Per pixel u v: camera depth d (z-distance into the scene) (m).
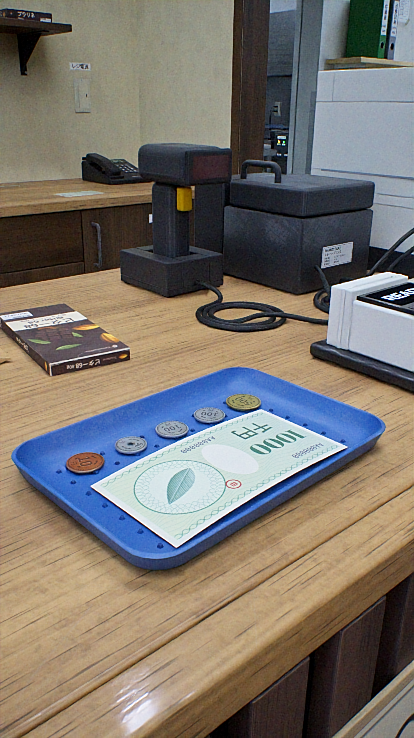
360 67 3.359
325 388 0.509
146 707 0.236
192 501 0.347
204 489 0.357
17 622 0.273
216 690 0.250
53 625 0.272
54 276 1.923
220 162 0.701
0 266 1.800
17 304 0.713
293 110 3.327
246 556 0.316
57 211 1.857
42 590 0.292
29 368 0.539
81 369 0.536
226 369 0.497
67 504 0.326
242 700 0.266
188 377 0.526
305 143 3.318
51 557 0.313
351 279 0.758
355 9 3.129
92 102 2.417
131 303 0.722
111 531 0.328
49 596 0.288
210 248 0.858
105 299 0.736
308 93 3.226
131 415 0.436
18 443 0.419
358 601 0.313
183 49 2.280
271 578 0.302
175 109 2.393
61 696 0.239
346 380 0.524
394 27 3.118
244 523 0.327
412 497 0.366
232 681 0.256
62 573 0.303
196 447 0.400
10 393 0.491
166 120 2.448
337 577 0.303
